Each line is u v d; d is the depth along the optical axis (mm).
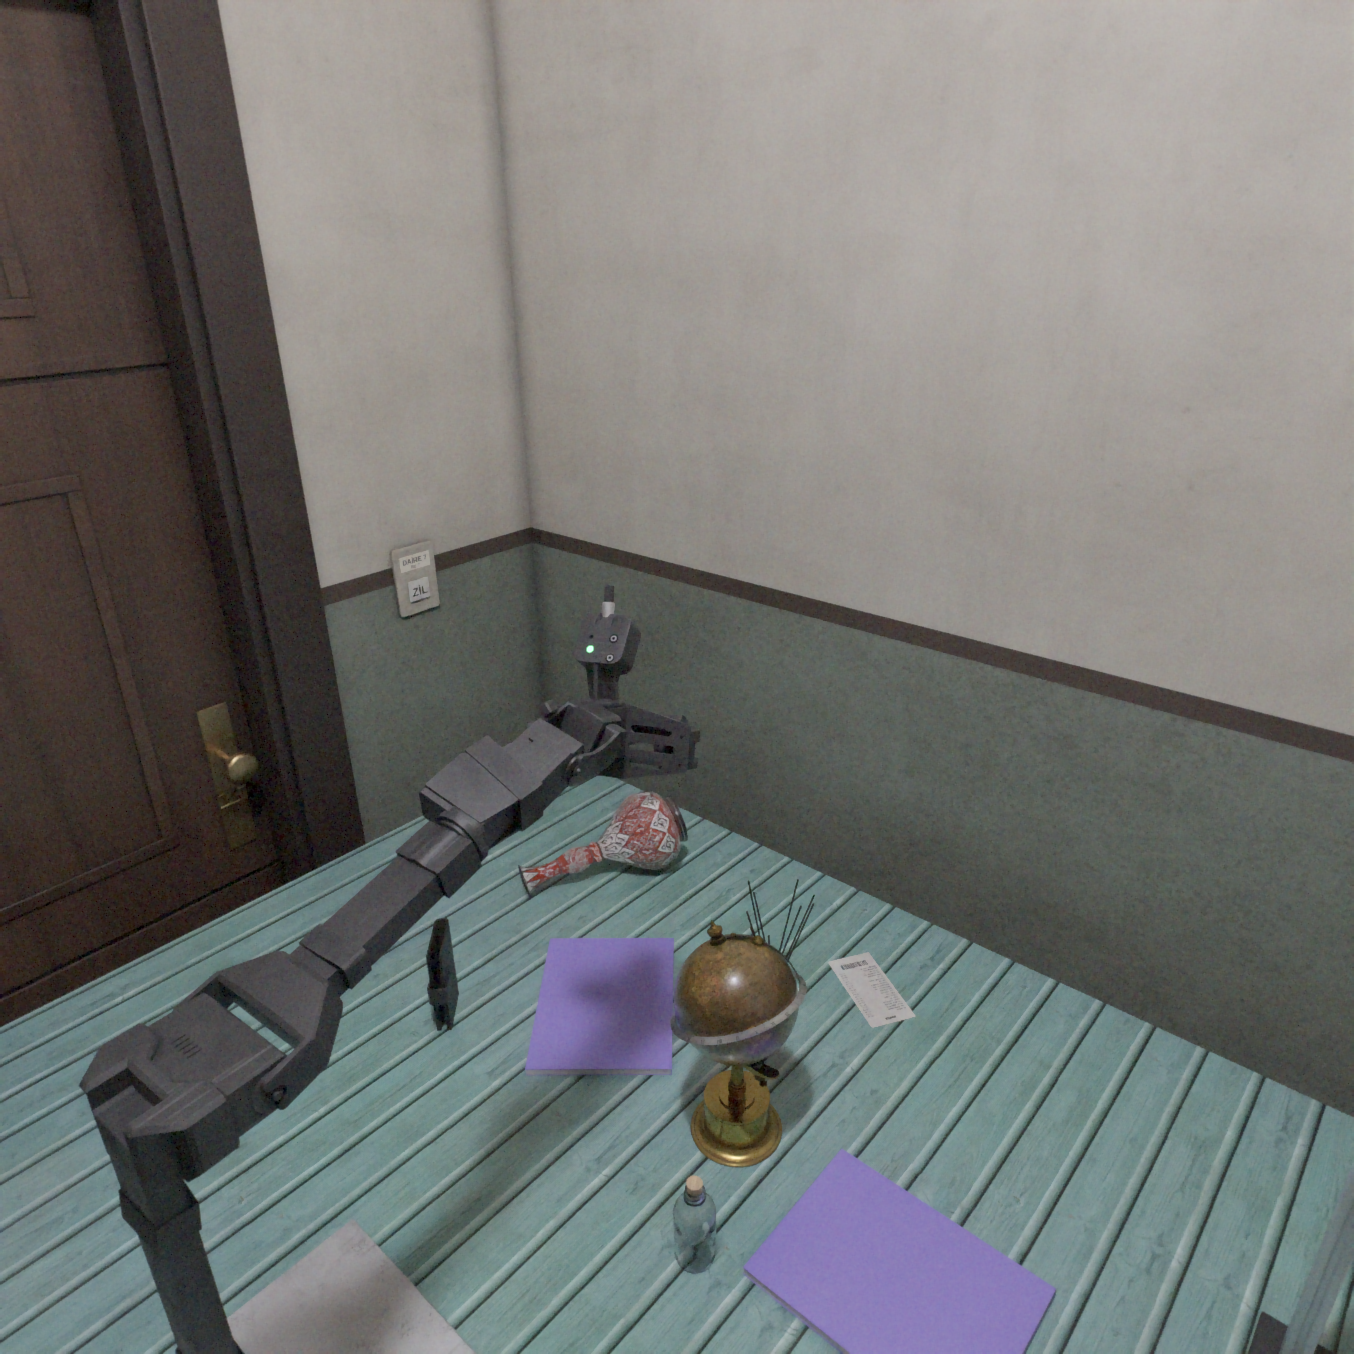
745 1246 934
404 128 1445
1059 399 1139
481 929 1365
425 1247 938
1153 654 1164
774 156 1273
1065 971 1390
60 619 1344
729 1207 972
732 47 1261
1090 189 1047
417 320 1545
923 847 1483
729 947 961
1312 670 1058
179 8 1172
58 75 1184
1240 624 1091
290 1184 1002
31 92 1168
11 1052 1169
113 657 1407
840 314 1285
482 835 695
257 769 1557
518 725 1957
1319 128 907
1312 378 973
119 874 1502
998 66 1066
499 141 1574
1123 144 1013
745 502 1490
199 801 1571
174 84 1189
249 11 1245
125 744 1457
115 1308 888
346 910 654
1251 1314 870
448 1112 1081
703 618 1627
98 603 1372
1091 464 1139
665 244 1431
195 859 1592
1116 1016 1200
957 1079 1114
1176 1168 1005
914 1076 1119
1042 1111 1072
